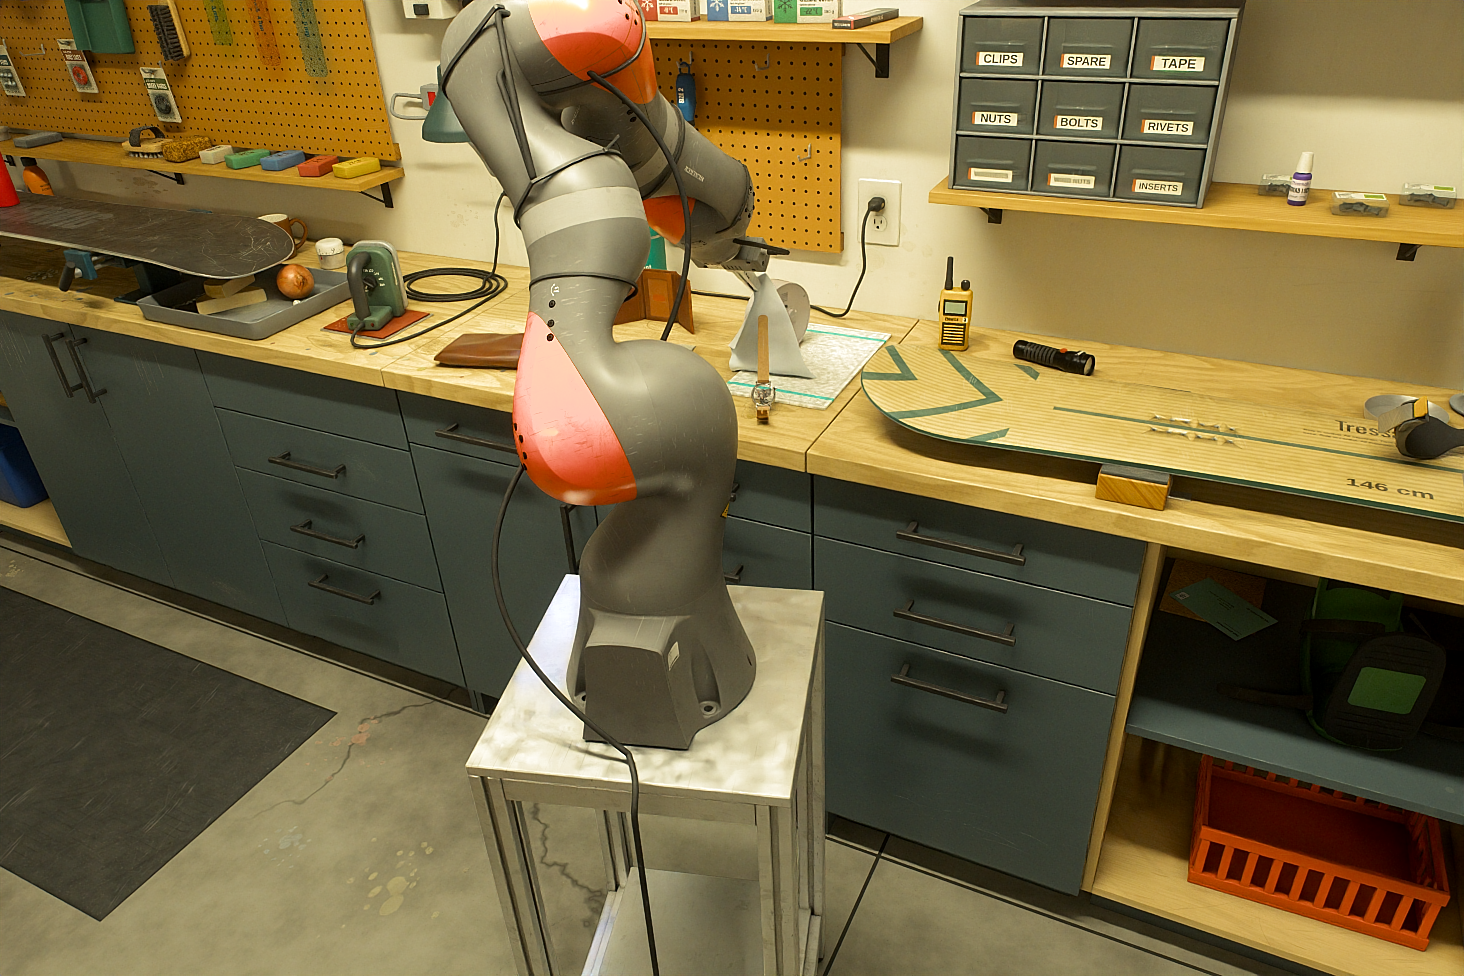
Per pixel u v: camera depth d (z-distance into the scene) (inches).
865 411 66.43
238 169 97.44
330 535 88.55
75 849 83.57
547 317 41.91
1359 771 60.08
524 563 80.78
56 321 93.81
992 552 59.05
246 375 85.03
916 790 73.54
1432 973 64.93
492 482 77.83
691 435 42.49
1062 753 65.97
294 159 97.30
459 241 96.58
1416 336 65.04
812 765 62.06
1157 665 68.63
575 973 72.32
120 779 89.99
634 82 44.78
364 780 88.84
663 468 42.59
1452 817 57.41
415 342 79.91
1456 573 49.17
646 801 46.31
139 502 103.03
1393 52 58.64
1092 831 69.08
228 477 93.63
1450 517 49.70
